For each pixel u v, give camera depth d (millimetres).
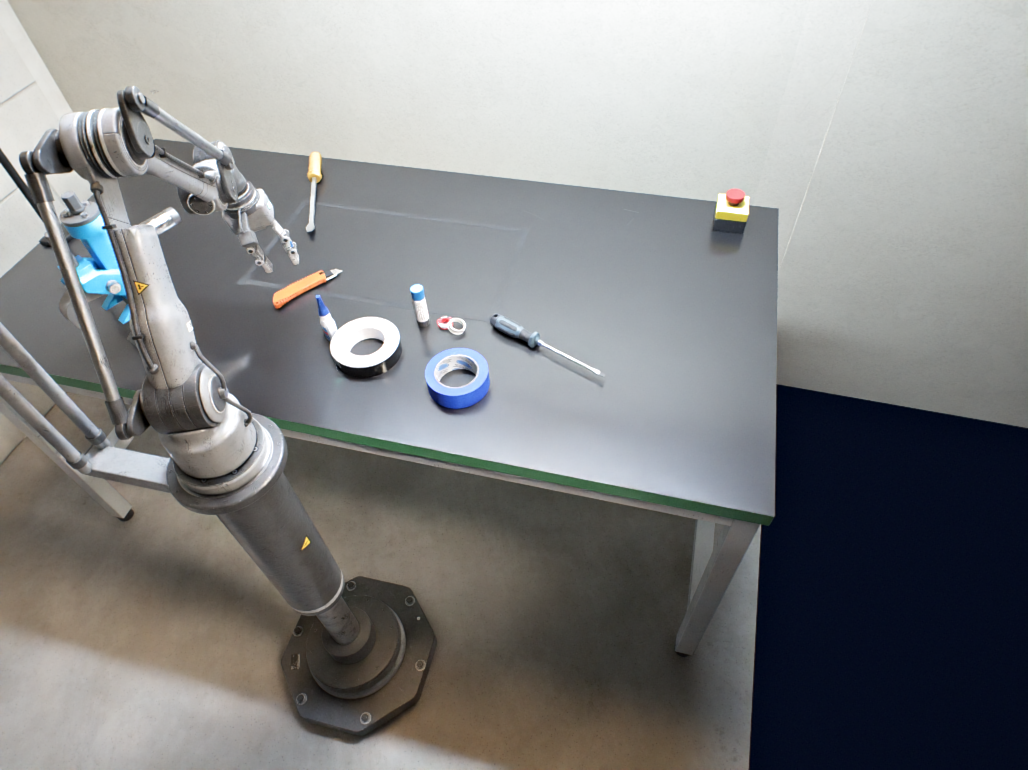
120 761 1525
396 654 1563
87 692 1625
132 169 741
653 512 1877
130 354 1313
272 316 1366
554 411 1179
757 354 1246
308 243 1517
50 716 1593
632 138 1642
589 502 1906
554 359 1259
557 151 1726
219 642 1691
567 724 1536
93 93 2004
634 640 1652
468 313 1349
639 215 1534
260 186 1674
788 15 1347
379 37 1621
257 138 1964
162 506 1954
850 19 1323
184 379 817
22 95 1923
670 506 1104
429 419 1179
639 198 1576
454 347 1289
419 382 1236
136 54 1853
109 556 1858
